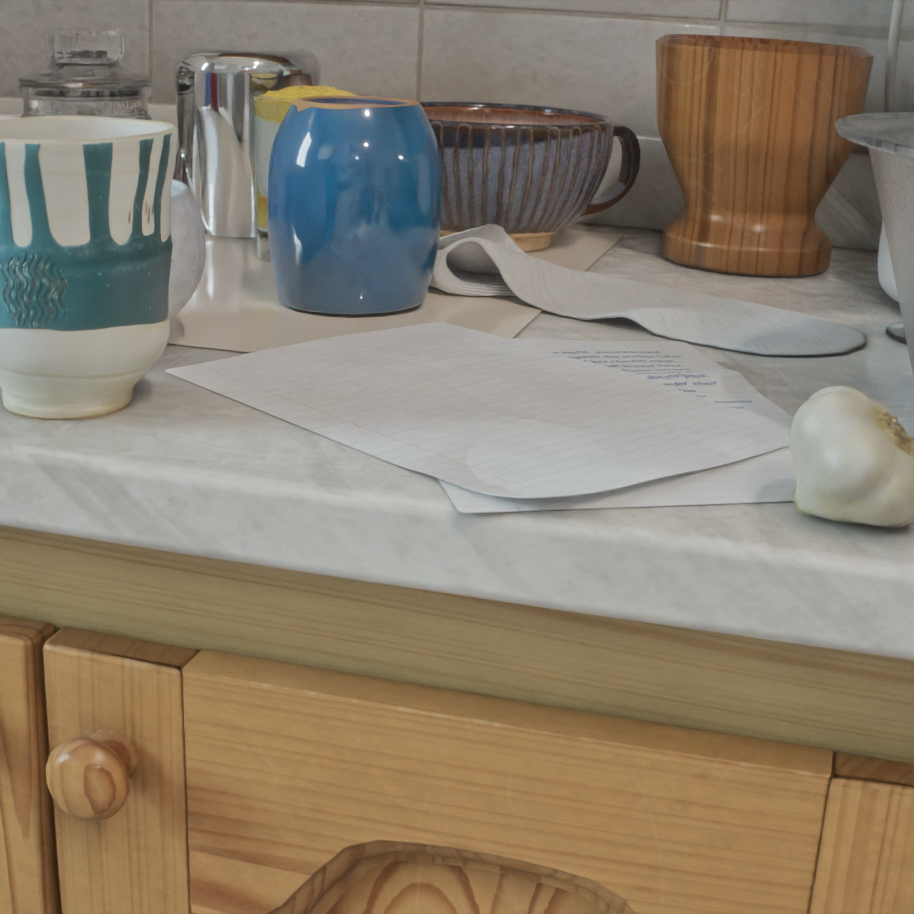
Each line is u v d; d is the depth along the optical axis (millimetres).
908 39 914
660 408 560
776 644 486
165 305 528
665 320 688
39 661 546
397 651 523
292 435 514
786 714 492
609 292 759
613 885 504
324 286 676
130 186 492
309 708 514
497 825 509
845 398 439
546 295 734
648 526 444
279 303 706
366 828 523
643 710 505
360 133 655
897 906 478
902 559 426
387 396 561
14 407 522
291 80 846
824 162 816
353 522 462
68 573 551
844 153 824
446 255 728
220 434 511
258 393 560
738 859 488
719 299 749
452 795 510
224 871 546
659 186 962
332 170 656
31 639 542
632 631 498
